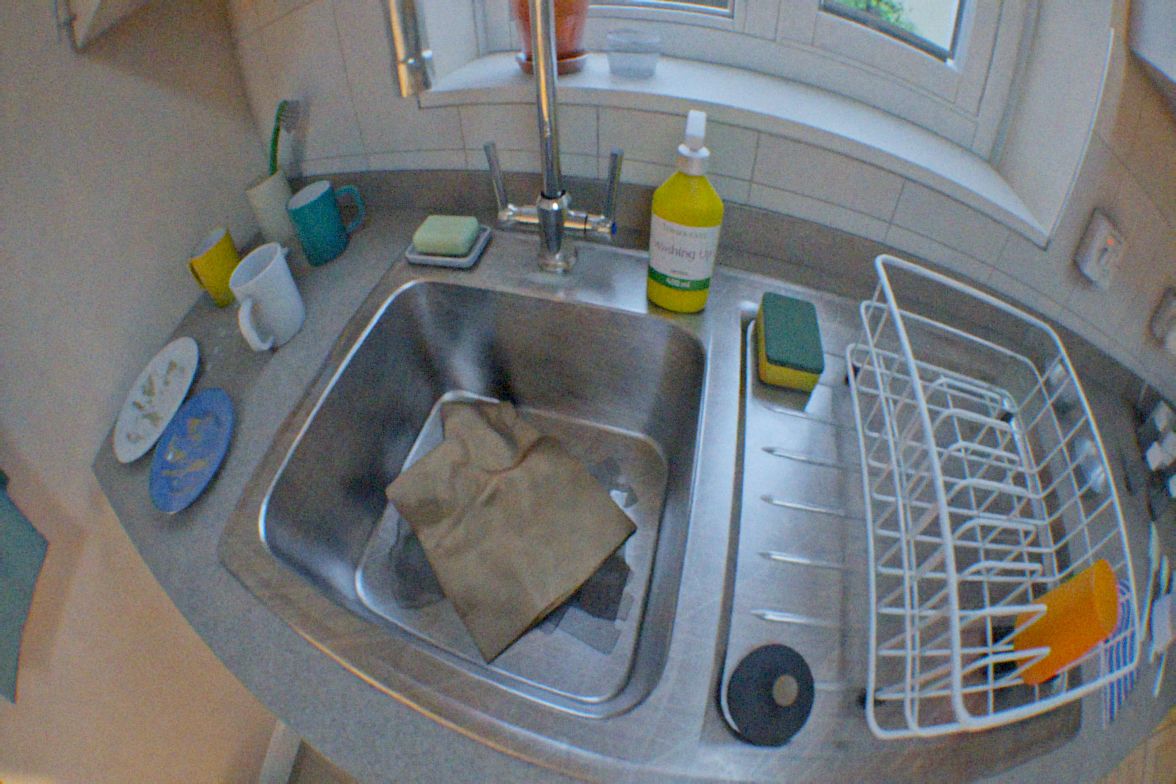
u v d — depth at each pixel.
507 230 0.566
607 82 0.471
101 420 0.353
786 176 0.451
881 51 0.450
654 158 0.491
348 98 0.518
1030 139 0.337
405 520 0.484
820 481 0.341
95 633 0.282
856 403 0.356
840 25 0.452
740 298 0.475
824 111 0.450
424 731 0.229
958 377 0.373
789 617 0.272
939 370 0.379
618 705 0.298
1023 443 0.331
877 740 0.204
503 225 0.494
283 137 0.587
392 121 0.536
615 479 0.549
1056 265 0.334
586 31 0.583
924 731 0.149
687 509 0.332
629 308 0.466
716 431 0.369
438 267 0.525
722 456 0.354
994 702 0.188
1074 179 0.251
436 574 0.471
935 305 0.473
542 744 0.226
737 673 0.248
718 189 0.493
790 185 0.457
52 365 0.244
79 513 0.294
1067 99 0.227
